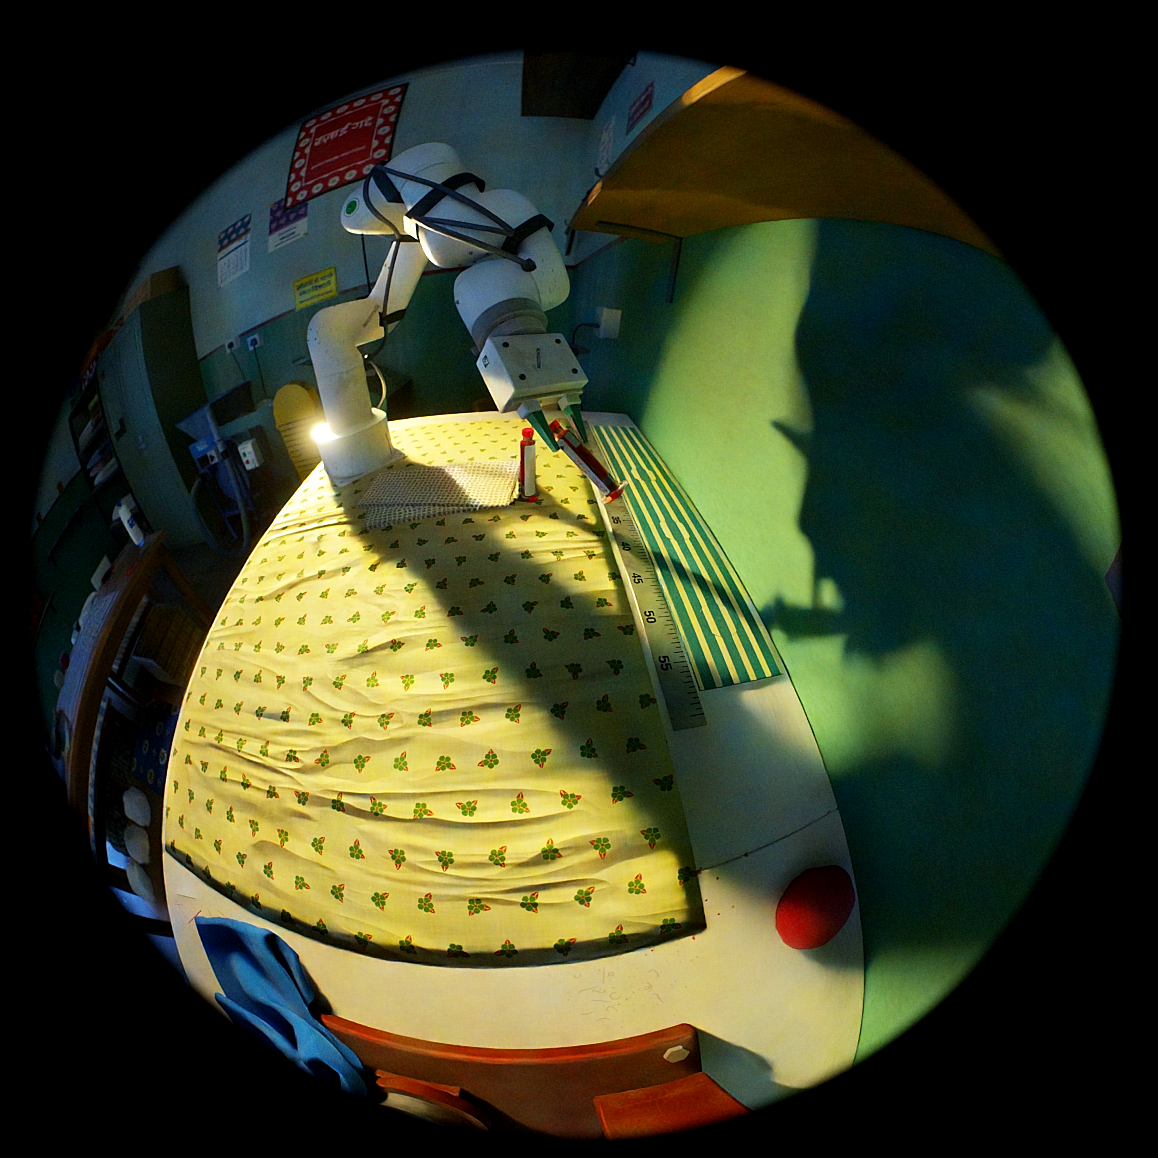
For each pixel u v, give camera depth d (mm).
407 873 147
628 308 589
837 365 169
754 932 125
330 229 632
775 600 296
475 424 594
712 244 252
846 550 203
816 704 235
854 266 103
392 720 219
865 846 143
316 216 517
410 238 232
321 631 261
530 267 217
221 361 898
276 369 1144
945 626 117
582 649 278
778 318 211
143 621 613
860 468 177
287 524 363
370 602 290
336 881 129
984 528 84
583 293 1018
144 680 724
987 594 85
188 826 97
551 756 217
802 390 216
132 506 876
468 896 145
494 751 215
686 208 186
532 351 255
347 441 397
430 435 554
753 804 195
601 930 136
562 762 214
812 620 245
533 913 142
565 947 126
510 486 426
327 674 234
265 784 158
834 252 111
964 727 92
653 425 562
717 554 375
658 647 284
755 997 82
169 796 102
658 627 298
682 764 217
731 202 139
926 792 107
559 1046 65
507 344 241
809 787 200
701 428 402
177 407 760
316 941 89
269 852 123
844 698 203
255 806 143
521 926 135
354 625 270
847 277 116
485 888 150
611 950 126
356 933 106
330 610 278
